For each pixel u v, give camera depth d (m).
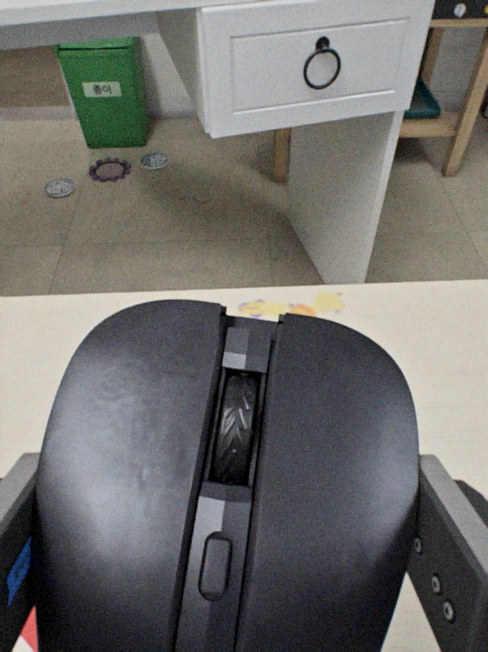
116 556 0.084
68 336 0.437
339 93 0.748
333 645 0.082
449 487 0.093
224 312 0.119
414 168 1.714
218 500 0.089
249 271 1.367
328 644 0.082
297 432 0.096
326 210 1.204
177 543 0.085
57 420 0.095
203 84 0.698
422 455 0.103
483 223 1.509
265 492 0.089
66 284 1.333
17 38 0.965
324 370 0.104
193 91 0.779
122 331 0.107
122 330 0.107
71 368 0.101
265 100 0.722
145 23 1.010
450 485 0.093
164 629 0.081
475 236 1.468
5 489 0.089
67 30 0.979
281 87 0.714
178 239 1.459
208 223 1.510
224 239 1.459
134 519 0.086
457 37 1.794
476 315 0.453
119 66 1.583
